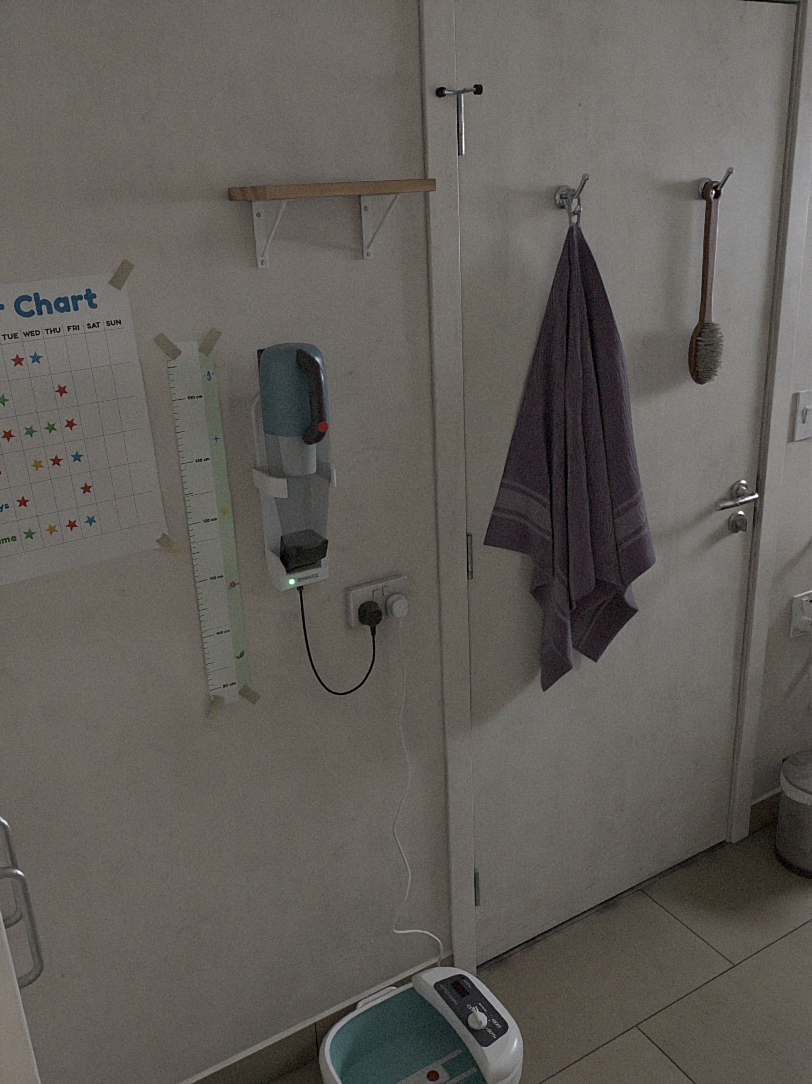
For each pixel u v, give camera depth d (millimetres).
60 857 1567
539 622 1985
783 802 2433
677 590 2181
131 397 1418
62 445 1387
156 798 1629
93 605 1479
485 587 1883
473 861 2057
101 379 1389
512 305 1732
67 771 1532
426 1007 2014
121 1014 1713
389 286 1590
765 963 2165
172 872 1686
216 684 1627
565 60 1649
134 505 1467
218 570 1570
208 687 1622
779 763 2584
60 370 1358
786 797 2414
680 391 2011
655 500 2063
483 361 1733
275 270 1482
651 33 1725
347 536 1682
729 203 1936
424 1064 1925
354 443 1638
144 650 1543
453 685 1889
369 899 1947
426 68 1505
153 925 1696
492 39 1568
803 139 1972
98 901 1626
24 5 1216
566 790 2173
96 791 1568
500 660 1957
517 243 1701
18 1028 456
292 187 1311
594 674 2115
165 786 1632
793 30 1897
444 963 2101
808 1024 2006
